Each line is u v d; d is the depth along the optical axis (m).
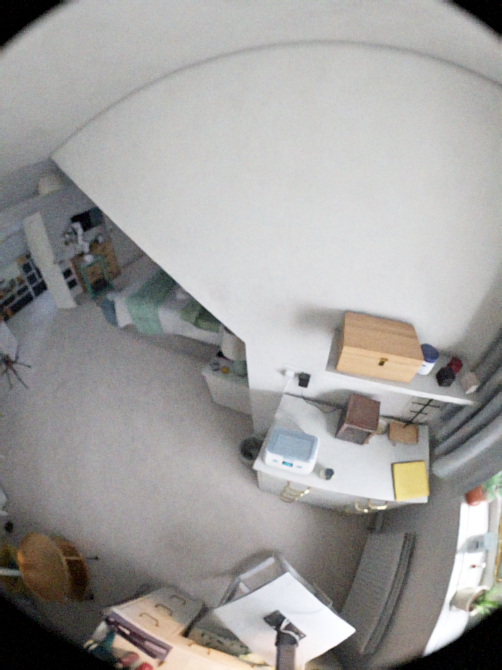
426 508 0.635
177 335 2.255
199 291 0.894
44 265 2.732
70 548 0.613
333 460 0.789
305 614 0.287
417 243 0.475
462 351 0.578
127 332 2.778
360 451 0.804
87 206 3.366
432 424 0.848
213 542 0.992
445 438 0.649
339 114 0.354
